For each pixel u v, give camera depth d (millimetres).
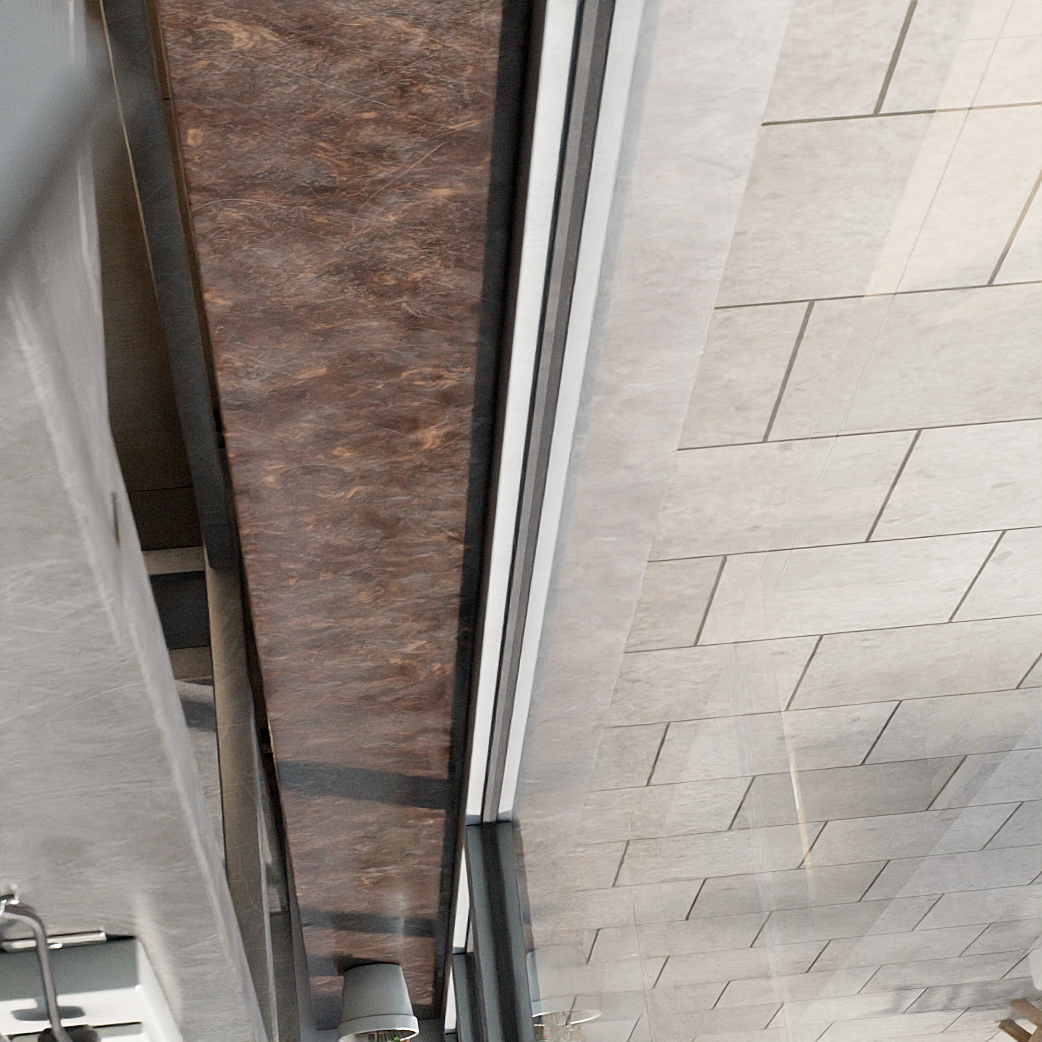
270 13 1524
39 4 69
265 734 4078
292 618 2526
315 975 4136
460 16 1550
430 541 2371
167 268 2177
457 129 1675
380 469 2197
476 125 1673
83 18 1062
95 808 1281
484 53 1592
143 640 1070
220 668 2808
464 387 2058
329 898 3649
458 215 1786
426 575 2455
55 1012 1495
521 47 1591
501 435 2077
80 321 914
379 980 4084
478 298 1911
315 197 1739
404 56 1585
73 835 1324
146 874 1416
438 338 1967
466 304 1918
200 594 3477
